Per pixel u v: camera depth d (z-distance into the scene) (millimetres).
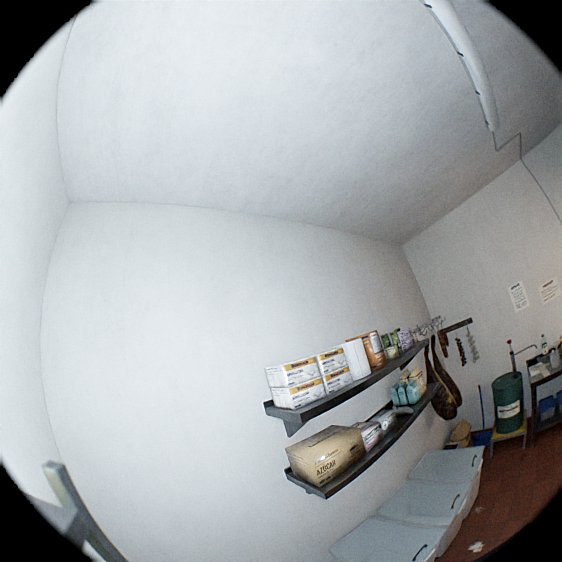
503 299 1489
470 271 1846
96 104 356
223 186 1080
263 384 921
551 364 721
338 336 1304
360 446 739
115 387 565
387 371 967
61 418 337
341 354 941
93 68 204
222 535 408
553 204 814
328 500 728
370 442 780
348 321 1413
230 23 301
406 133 937
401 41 385
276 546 449
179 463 552
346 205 1545
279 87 623
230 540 401
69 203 670
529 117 504
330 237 1741
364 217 1766
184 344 814
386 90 665
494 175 1362
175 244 984
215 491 549
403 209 1768
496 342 1520
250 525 498
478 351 1702
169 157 783
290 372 767
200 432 671
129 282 776
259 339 1018
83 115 355
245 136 824
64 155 439
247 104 669
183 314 868
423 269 2373
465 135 911
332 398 735
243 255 1189
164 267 904
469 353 1798
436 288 2225
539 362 930
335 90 669
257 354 977
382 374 937
